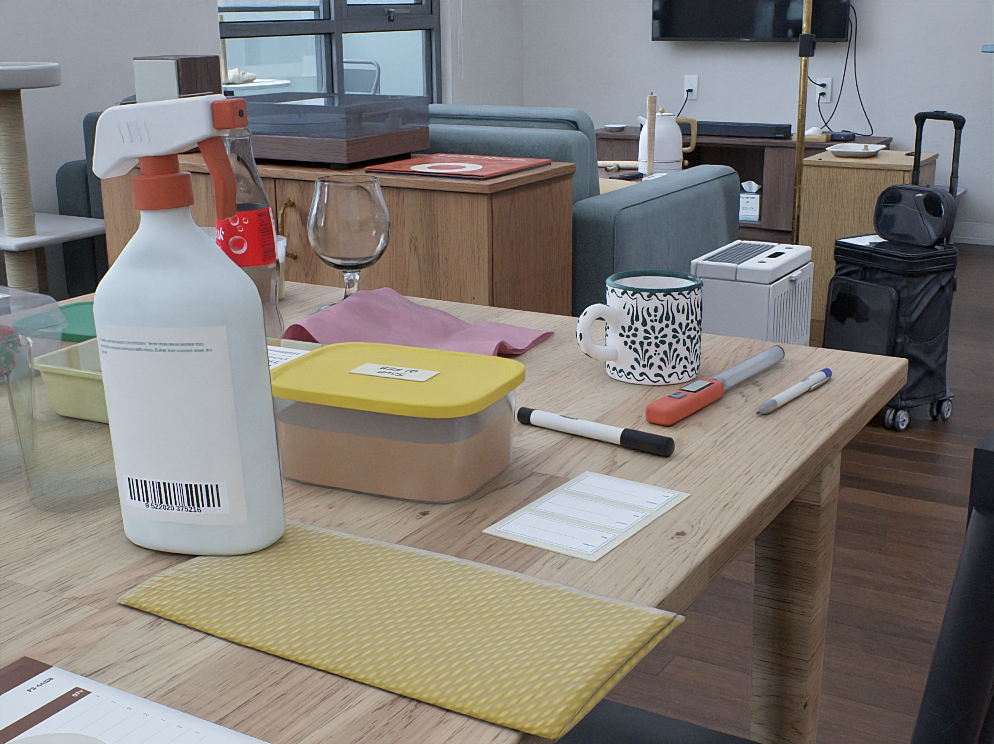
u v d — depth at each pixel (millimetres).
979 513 569
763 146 5789
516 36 6653
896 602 2361
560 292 3103
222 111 709
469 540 797
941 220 3232
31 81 3457
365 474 868
